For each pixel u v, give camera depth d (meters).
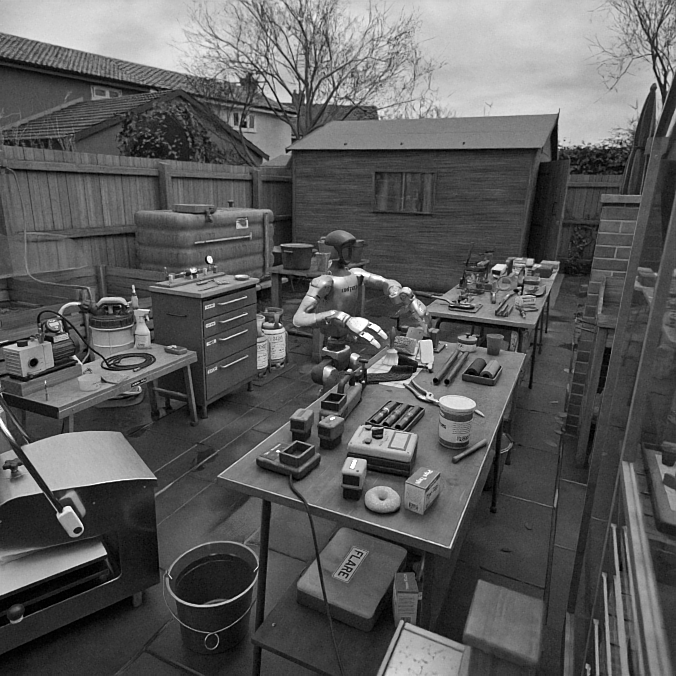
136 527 1.851
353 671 1.382
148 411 3.563
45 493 1.602
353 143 7.997
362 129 8.695
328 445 1.474
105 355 3.550
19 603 1.643
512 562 2.236
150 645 1.797
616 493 1.039
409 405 1.748
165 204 6.374
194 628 1.731
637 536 0.798
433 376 2.078
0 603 1.644
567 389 4.182
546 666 1.766
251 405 3.705
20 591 1.630
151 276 5.306
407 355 2.323
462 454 1.448
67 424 2.503
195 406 3.336
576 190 9.998
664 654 0.601
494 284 3.505
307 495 1.261
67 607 1.772
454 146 7.213
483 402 1.841
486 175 7.135
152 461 2.938
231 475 1.338
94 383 2.603
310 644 1.456
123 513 1.809
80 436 2.043
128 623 1.884
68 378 2.731
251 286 3.710
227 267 6.166
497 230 7.246
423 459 1.443
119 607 1.951
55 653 1.768
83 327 4.354
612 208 3.129
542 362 4.822
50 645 1.797
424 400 1.842
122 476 1.797
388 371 2.092
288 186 9.122
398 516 1.192
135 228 6.096
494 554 2.279
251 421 3.458
